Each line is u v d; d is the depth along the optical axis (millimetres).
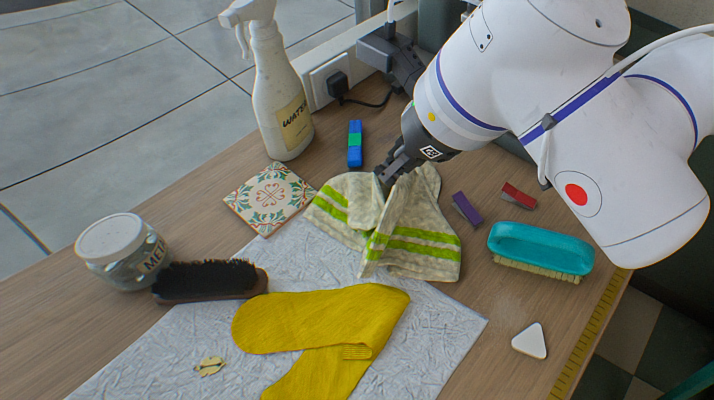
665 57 417
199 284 483
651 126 337
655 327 1476
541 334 544
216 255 539
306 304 517
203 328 469
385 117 794
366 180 643
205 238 553
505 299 579
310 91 737
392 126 781
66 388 411
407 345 509
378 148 737
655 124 341
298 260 561
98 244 441
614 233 328
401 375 480
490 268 611
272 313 496
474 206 686
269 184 631
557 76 320
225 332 472
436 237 606
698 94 386
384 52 414
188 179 615
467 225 658
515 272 613
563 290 604
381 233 530
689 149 373
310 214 602
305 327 495
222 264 503
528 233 577
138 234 458
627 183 317
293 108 642
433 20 838
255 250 556
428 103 389
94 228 453
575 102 319
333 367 469
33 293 467
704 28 311
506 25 312
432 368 493
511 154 781
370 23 844
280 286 529
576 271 586
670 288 1488
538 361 523
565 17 289
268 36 558
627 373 1340
